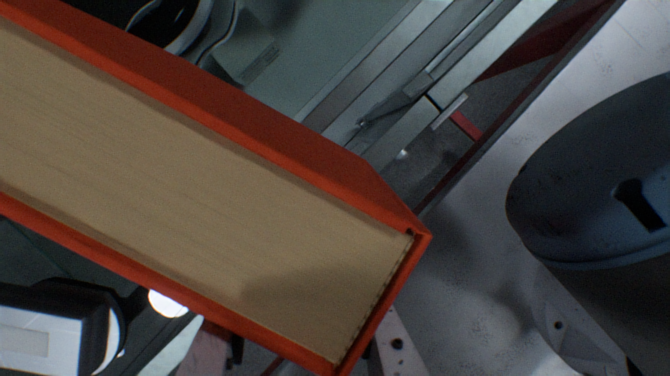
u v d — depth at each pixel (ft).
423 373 0.284
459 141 4.138
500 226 1.005
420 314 1.042
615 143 0.450
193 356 0.287
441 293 1.033
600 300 0.452
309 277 0.249
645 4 0.921
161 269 0.249
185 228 0.245
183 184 0.241
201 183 0.241
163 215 0.244
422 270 1.024
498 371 1.065
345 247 0.246
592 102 0.956
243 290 0.251
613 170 0.412
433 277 1.027
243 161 0.238
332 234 0.245
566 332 0.966
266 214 0.243
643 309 0.416
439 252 1.016
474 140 3.495
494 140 0.976
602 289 0.435
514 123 0.965
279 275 0.249
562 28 1.268
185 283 0.250
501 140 0.972
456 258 1.018
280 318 0.254
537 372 1.065
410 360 0.293
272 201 0.242
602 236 0.392
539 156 0.577
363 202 0.232
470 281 1.027
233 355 0.318
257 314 0.253
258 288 0.251
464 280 1.027
